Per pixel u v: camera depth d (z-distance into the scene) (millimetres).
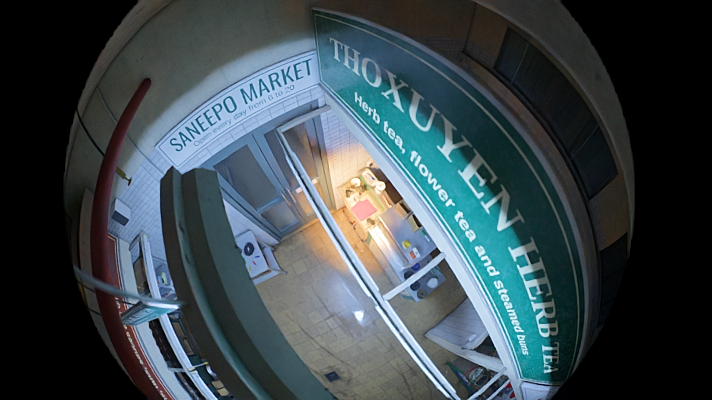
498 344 646
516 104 1288
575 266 180
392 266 2145
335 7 752
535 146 267
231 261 337
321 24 725
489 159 427
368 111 887
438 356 2238
